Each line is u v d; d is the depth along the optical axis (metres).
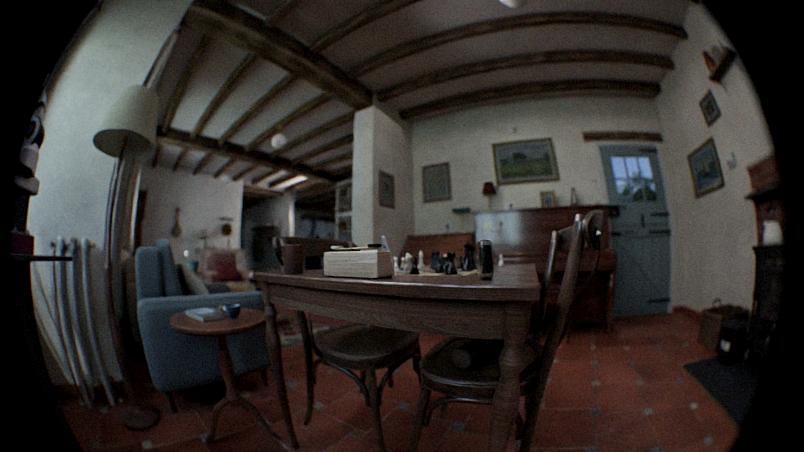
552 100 2.397
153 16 0.479
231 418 0.817
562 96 2.317
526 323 0.363
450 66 2.167
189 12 0.705
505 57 1.875
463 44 1.799
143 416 0.488
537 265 2.047
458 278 0.507
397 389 1.325
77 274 0.432
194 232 4.273
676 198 1.546
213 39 1.248
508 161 2.748
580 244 0.446
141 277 0.715
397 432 0.904
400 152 3.136
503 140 2.778
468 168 3.024
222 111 2.484
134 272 1.123
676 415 0.375
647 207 1.813
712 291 0.890
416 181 3.406
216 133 3.001
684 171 1.321
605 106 2.007
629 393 0.746
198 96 1.989
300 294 0.653
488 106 2.860
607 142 2.059
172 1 0.539
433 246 2.832
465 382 0.570
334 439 0.830
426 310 0.460
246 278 3.365
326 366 1.631
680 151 1.310
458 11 1.376
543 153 2.514
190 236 4.183
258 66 1.861
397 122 3.100
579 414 0.773
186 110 2.154
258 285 2.485
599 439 0.550
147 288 0.740
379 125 2.727
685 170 1.296
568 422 0.747
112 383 0.518
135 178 1.443
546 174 2.507
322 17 1.405
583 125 2.212
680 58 0.627
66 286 0.350
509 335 0.367
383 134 2.796
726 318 0.473
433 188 3.266
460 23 1.520
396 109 3.092
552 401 0.960
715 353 0.491
